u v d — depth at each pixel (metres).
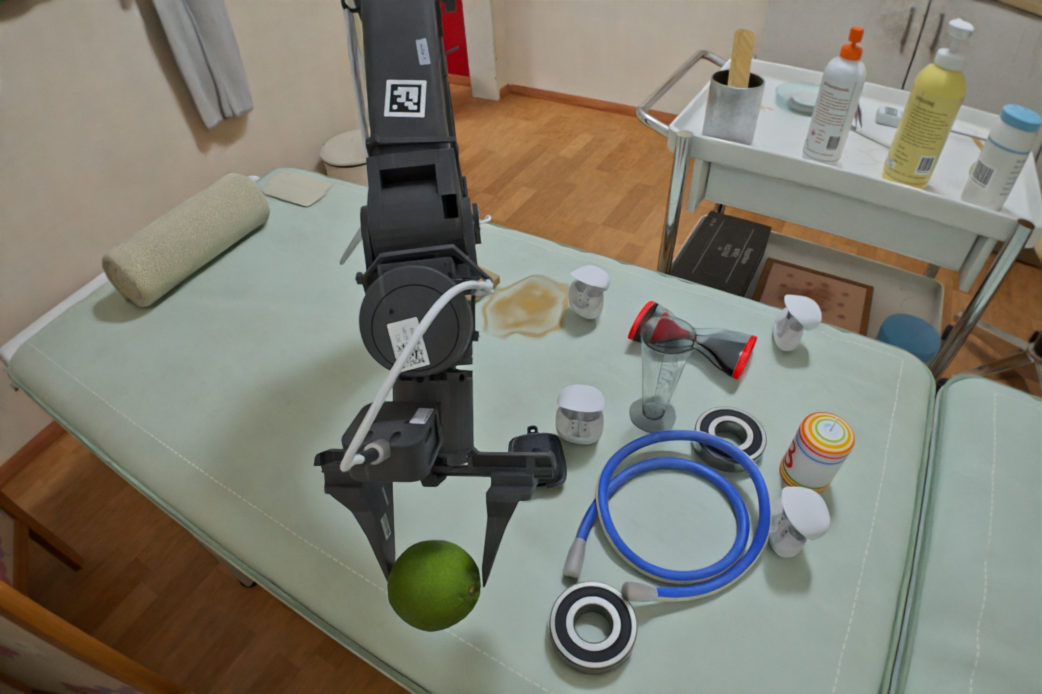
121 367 0.717
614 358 0.684
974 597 0.468
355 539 0.541
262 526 0.558
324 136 2.012
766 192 0.790
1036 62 1.390
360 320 0.315
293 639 1.130
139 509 1.349
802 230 1.988
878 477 0.555
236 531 0.563
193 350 0.737
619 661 0.439
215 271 0.848
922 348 0.824
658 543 0.525
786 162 0.707
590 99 2.720
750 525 0.531
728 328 0.709
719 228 1.077
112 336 0.760
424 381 0.377
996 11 1.370
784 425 0.606
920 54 1.564
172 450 0.624
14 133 1.172
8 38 1.070
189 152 1.594
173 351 0.735
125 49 1.323
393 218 0.368
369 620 0.497
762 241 1.044
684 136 0.738
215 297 0.809
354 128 2.121
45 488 1.399
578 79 2.687
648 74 2.500
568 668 0.455
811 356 0.672
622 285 0.775
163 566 1.246
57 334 0.771
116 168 1.425
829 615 0.470
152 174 1.520
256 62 1.667
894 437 0.591
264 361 0.711
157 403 0.674
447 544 0.406
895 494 0.546
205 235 0.816
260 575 0.547
